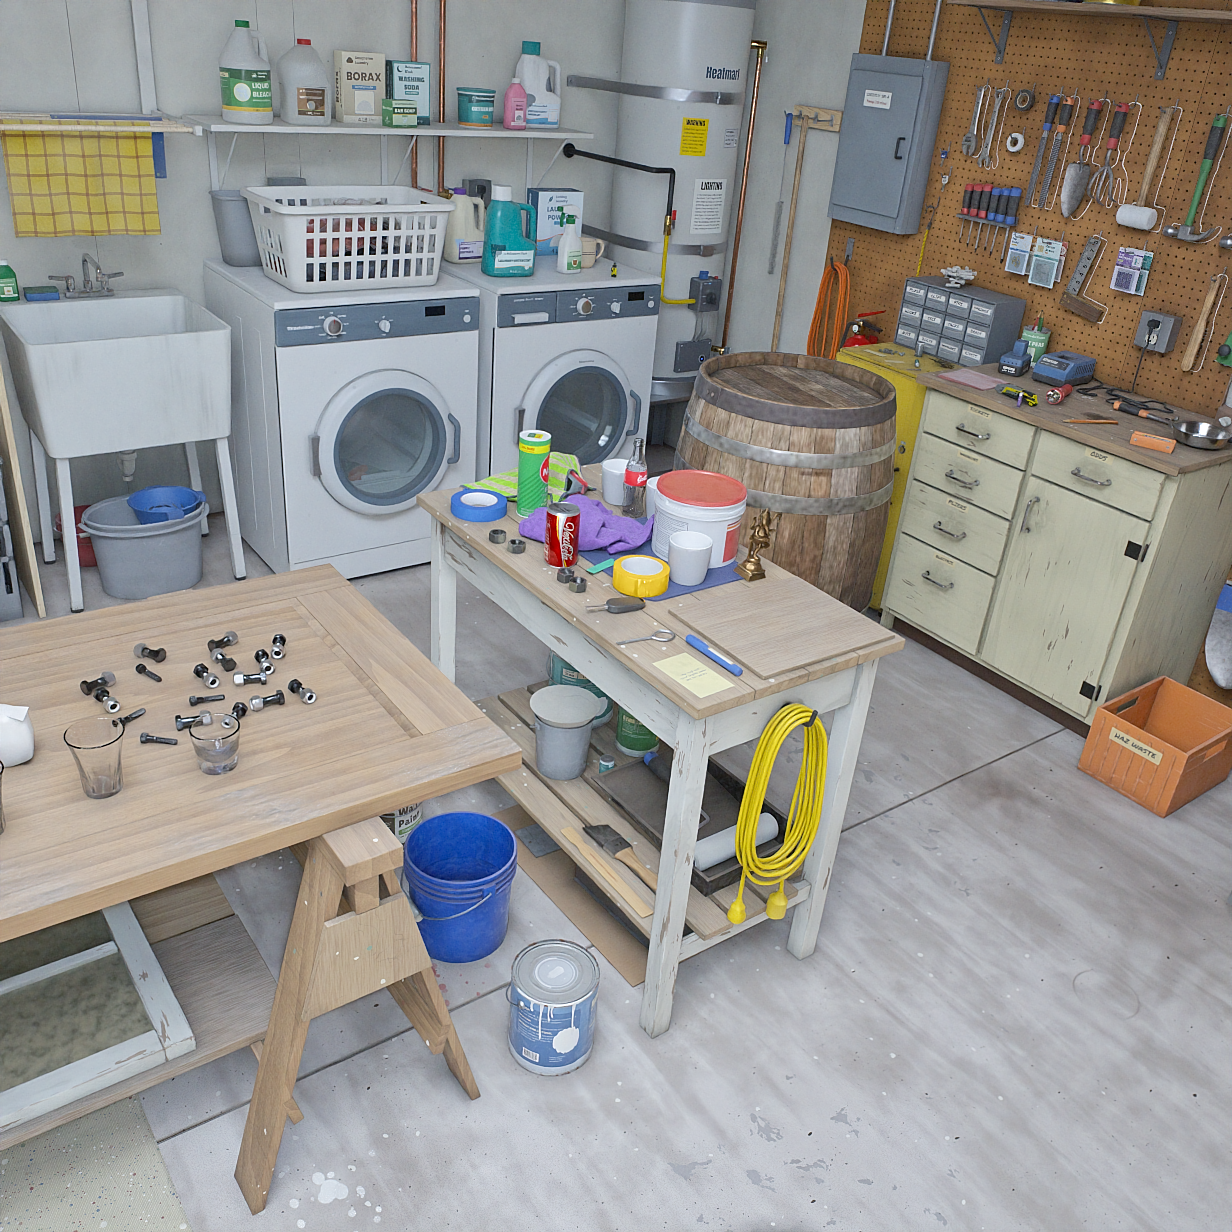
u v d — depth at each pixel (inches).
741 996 90.91
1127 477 115.07
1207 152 119.14
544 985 80.77
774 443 116.37
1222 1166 79.97
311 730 69.90
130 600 140.89
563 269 154.16
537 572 85.72
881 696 135.00
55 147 121.28
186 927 79.14
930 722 130.65
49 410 124.14
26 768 64.18
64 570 146.57
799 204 170.48
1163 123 121.80
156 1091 78.48
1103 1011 92.51
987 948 98.08
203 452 161.36
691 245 169.27
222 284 140.82
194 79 139.85
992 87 139.88
